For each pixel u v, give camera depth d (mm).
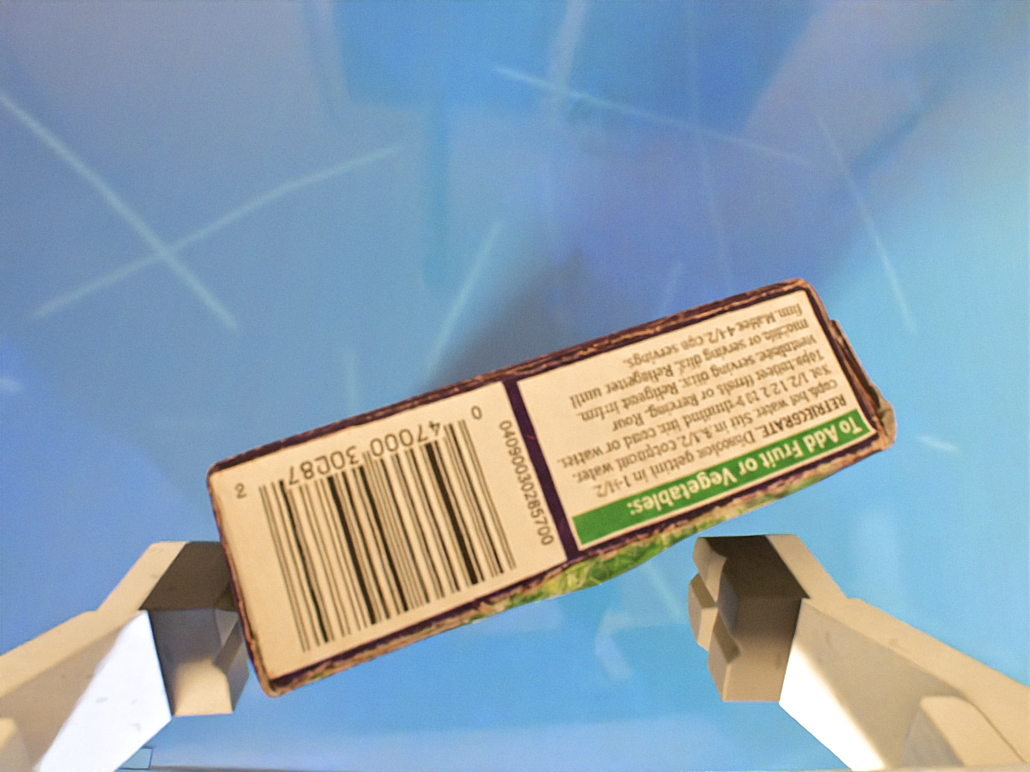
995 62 213
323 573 72
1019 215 194
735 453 84
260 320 156
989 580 158
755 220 182
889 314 178
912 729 68
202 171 166
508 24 193
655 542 80
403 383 155
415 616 72
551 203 176
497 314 164
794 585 87
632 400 84
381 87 181
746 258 178
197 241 160
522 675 138
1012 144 203
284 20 184
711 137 189
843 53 206
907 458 165
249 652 70
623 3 201
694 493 82
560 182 178
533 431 81
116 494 140
